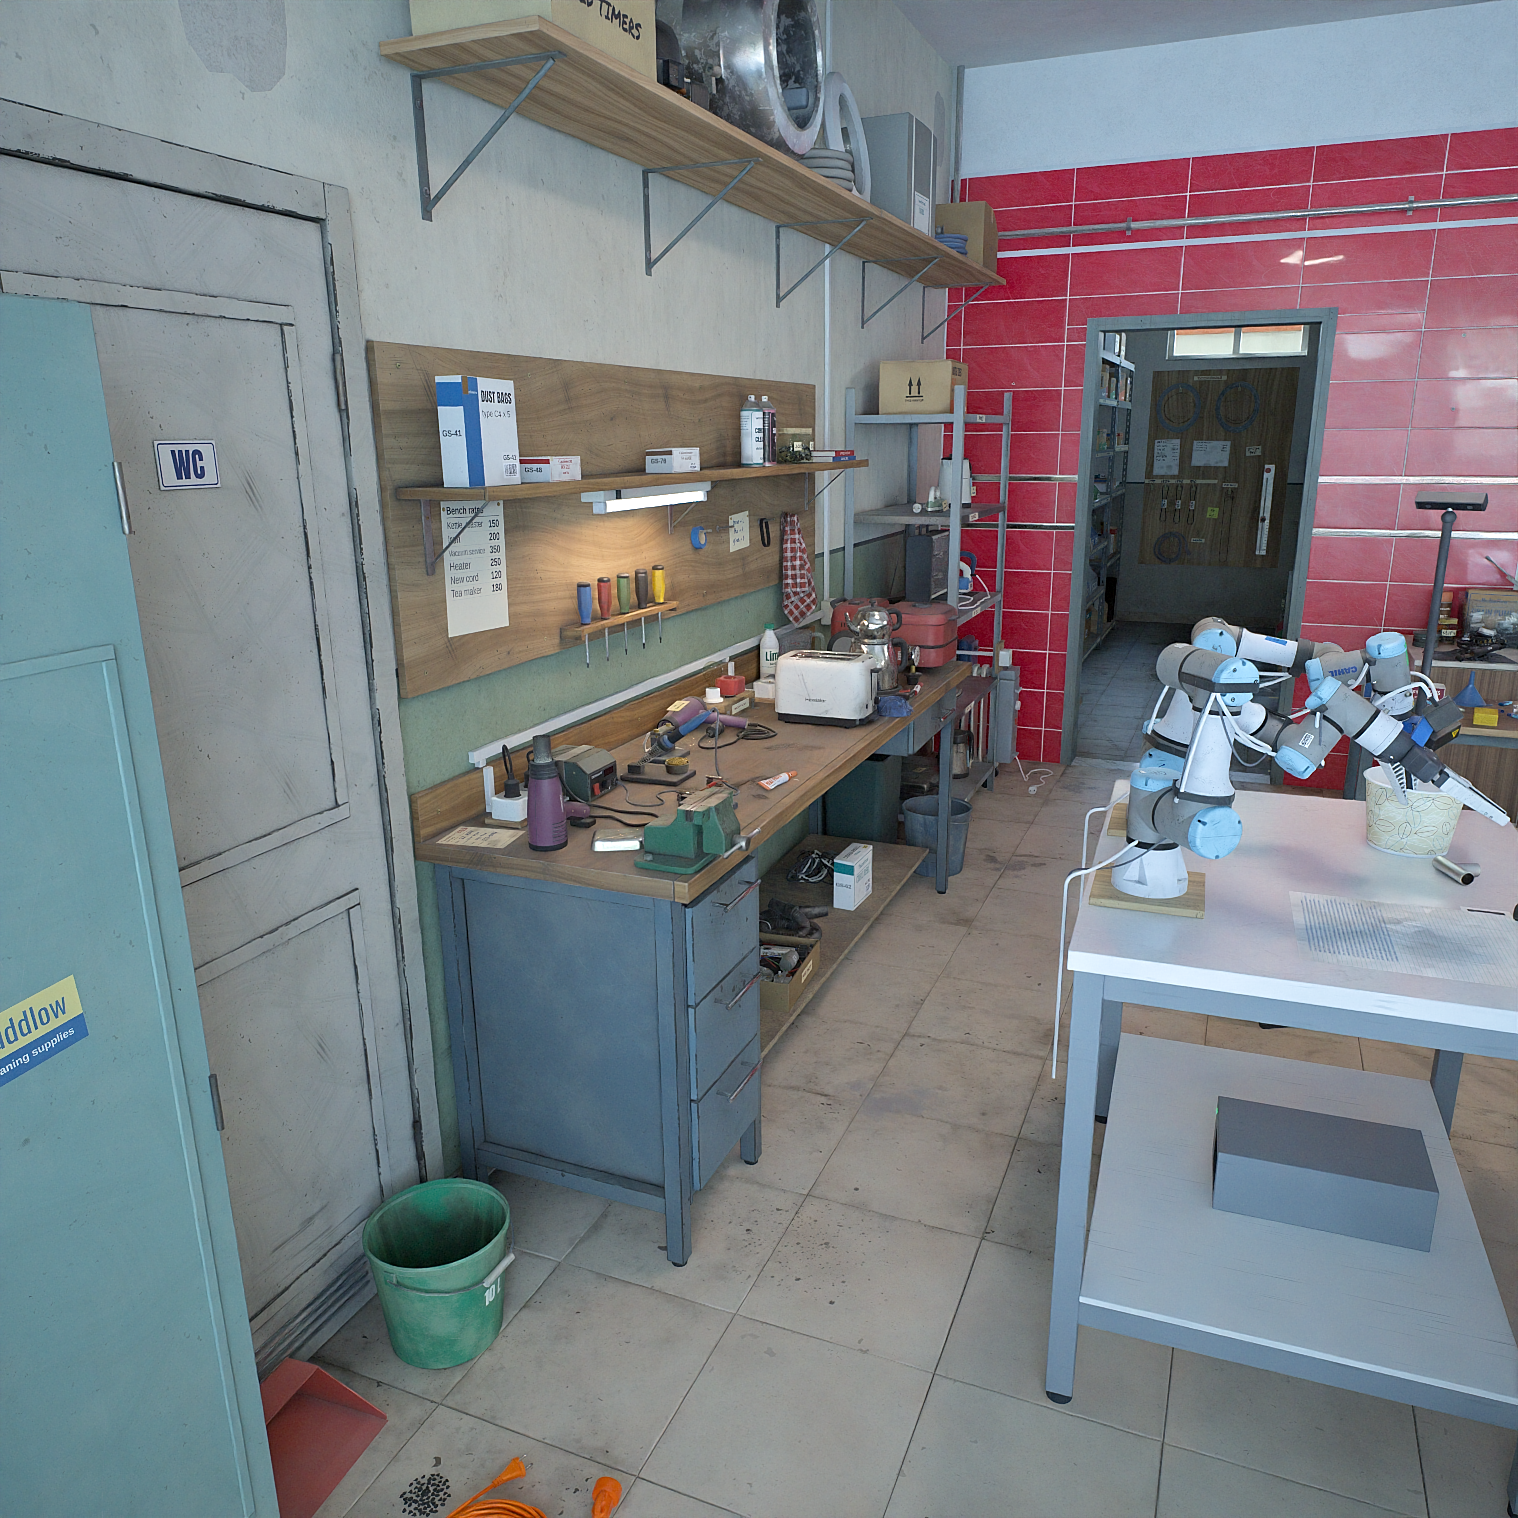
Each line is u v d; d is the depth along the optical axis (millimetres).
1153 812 1954
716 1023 2409
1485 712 3549
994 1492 1905
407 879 2294
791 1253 2465
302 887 2052
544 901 2362
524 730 2679
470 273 2362
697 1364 2173
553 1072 2470
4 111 1440
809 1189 2676
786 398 3898
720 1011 2423
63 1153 1169
